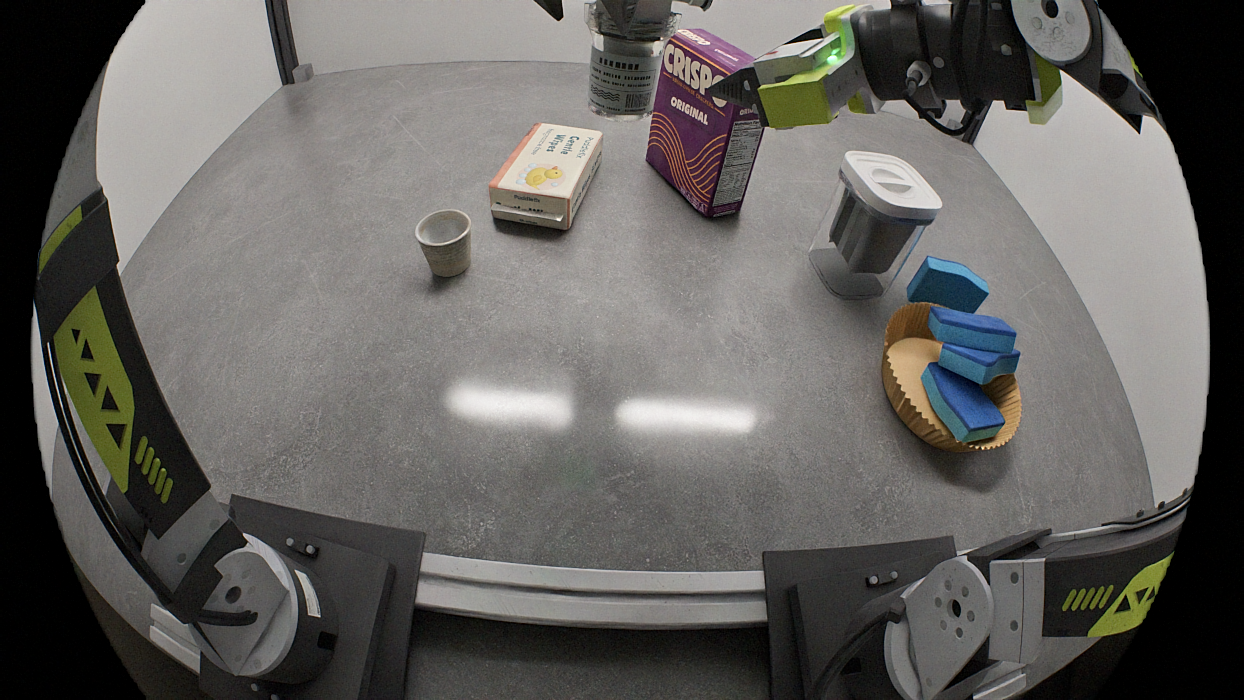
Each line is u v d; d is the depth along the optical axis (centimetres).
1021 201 84.2
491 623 34.2
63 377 7.2
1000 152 89.4
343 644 26.5
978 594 18.3
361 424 43.3
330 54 90.4
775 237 64.7
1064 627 12.2
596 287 56.1
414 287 54.1
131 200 51.8
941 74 19.5
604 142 75.9
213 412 41.6
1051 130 70.4
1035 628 14.3
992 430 44.4
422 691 30.1
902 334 55.0
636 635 34.6
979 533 40.5
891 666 22.6
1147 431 46.9
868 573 32.5
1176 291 39.4
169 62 50.0
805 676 28.6
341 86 88.6
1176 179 32.0
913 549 35.1
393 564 31.8
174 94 55.4
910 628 23.3
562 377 48.5
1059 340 59.4
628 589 33.2
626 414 46.6
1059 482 44.1
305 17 81.3
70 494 29.5
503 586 33.1
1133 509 40.8
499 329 51.4
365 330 49.9
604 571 33.9
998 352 45.9
